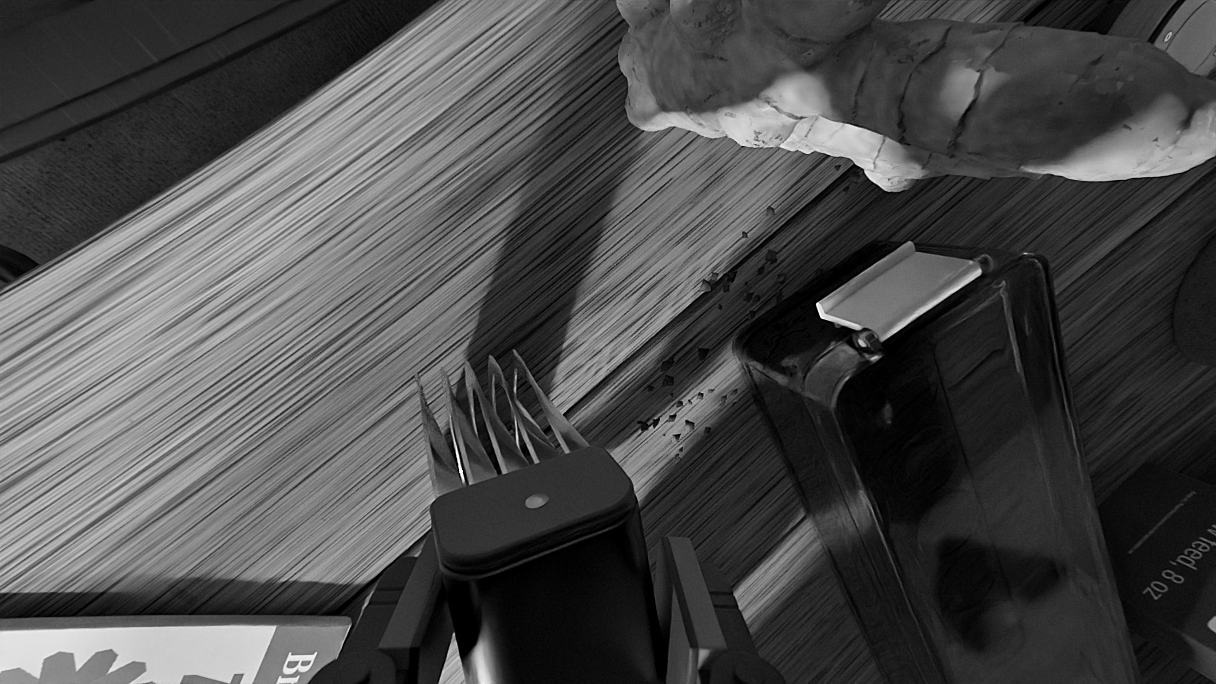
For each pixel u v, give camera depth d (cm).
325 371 20.7
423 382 22.0
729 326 26.5
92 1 65.4
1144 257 35.3
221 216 18.5
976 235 30.5
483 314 22.1
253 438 20.5
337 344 20.6
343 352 20.7
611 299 24.0
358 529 22.7
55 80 65.9
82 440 18.9
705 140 23.6
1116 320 36.2
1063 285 33.8
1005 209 30.7
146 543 20.3
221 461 20.3
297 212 19.1
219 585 21.5
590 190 22.4
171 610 21.2
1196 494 38.7
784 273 26.8
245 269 19.0
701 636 11.0
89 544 19.8
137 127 86.4
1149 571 37.4
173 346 19.0
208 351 19.3
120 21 66.3
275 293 19.5
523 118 20.8
